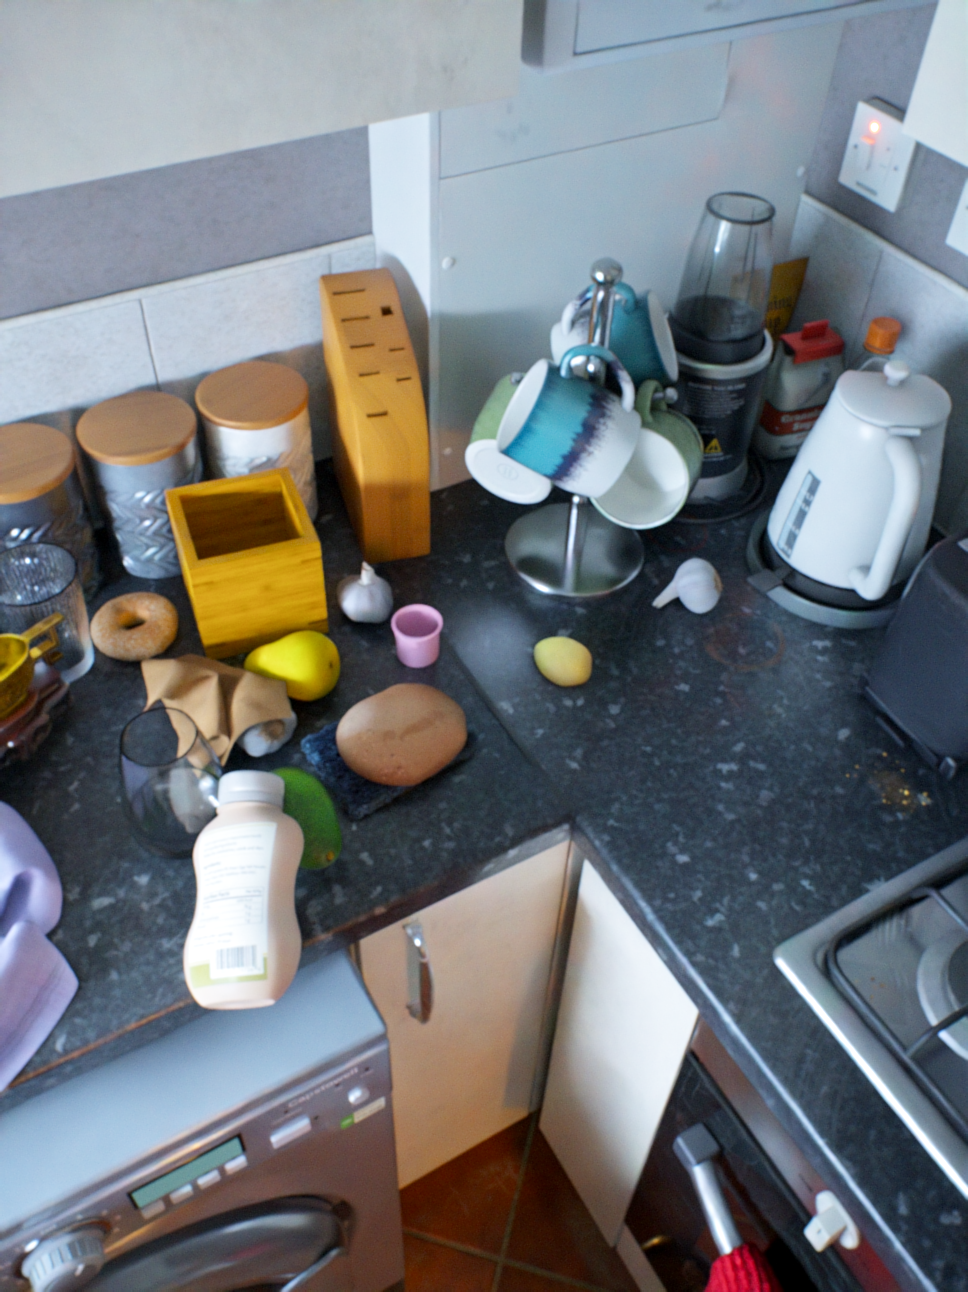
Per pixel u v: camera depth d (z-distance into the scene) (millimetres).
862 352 1323
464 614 1192
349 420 1147
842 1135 828
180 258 1127
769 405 1353
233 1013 947
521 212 1141
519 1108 1543
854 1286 899
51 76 673
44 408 1149
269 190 1129
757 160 1257
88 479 1229
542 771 1050
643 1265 1384
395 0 747
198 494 1127
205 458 1289
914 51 1134
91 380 1155
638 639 1175
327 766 1031
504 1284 1569
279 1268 1061
